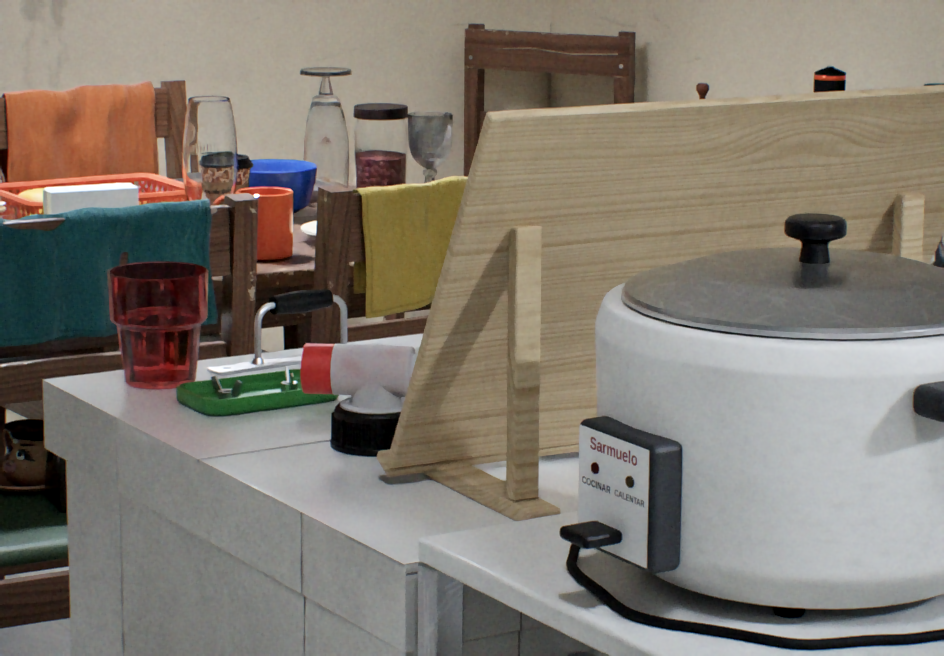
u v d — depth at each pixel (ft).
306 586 5.534
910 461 4.410
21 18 17.089
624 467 4.530
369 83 18.641
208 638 6.029
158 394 6.605
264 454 6.001
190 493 6.015
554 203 5.364
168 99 14.570
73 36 17.315
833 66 16.583
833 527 4.418
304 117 18.398
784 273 4.628
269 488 5.702
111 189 11.016
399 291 10.775
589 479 4.633
